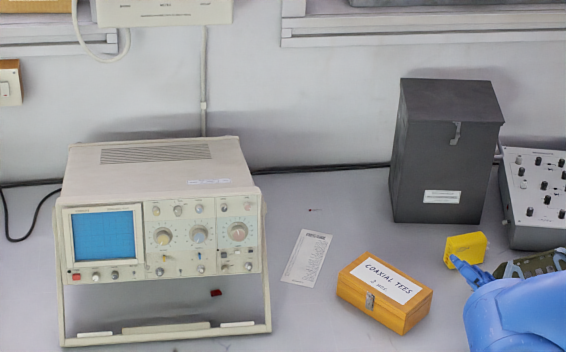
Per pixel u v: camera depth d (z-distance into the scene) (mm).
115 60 1773
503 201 1952
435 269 1803
